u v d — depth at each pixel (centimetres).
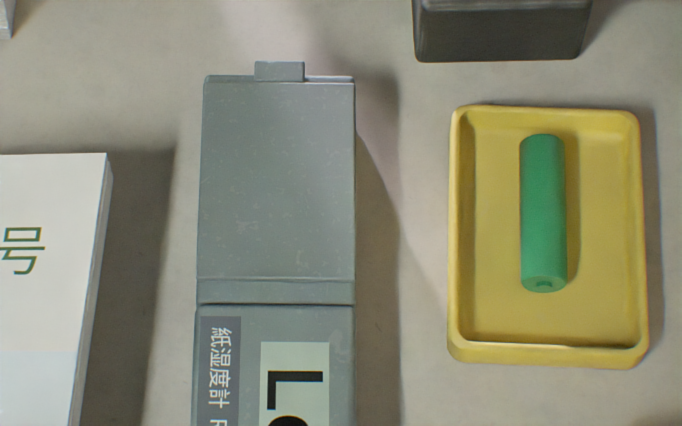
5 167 56.8
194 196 59.6
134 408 56.3
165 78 61.6
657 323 57.4
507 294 57.6
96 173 56.0
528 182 57.9
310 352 54.2
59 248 55.0
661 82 61.4
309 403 53.5
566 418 56.1
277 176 56.8
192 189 59.7
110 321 57.6
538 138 58.4
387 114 60.9
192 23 62.6
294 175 56.8
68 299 54.2
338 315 54.7
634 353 55.5
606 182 59.4
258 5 62.9
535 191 57.6
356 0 62.9
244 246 55.8
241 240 55.8
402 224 59.1
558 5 58.7
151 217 59.3
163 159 60.2
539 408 56.2
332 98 58.1
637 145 58.7
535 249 56.7
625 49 62.0
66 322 53.8
